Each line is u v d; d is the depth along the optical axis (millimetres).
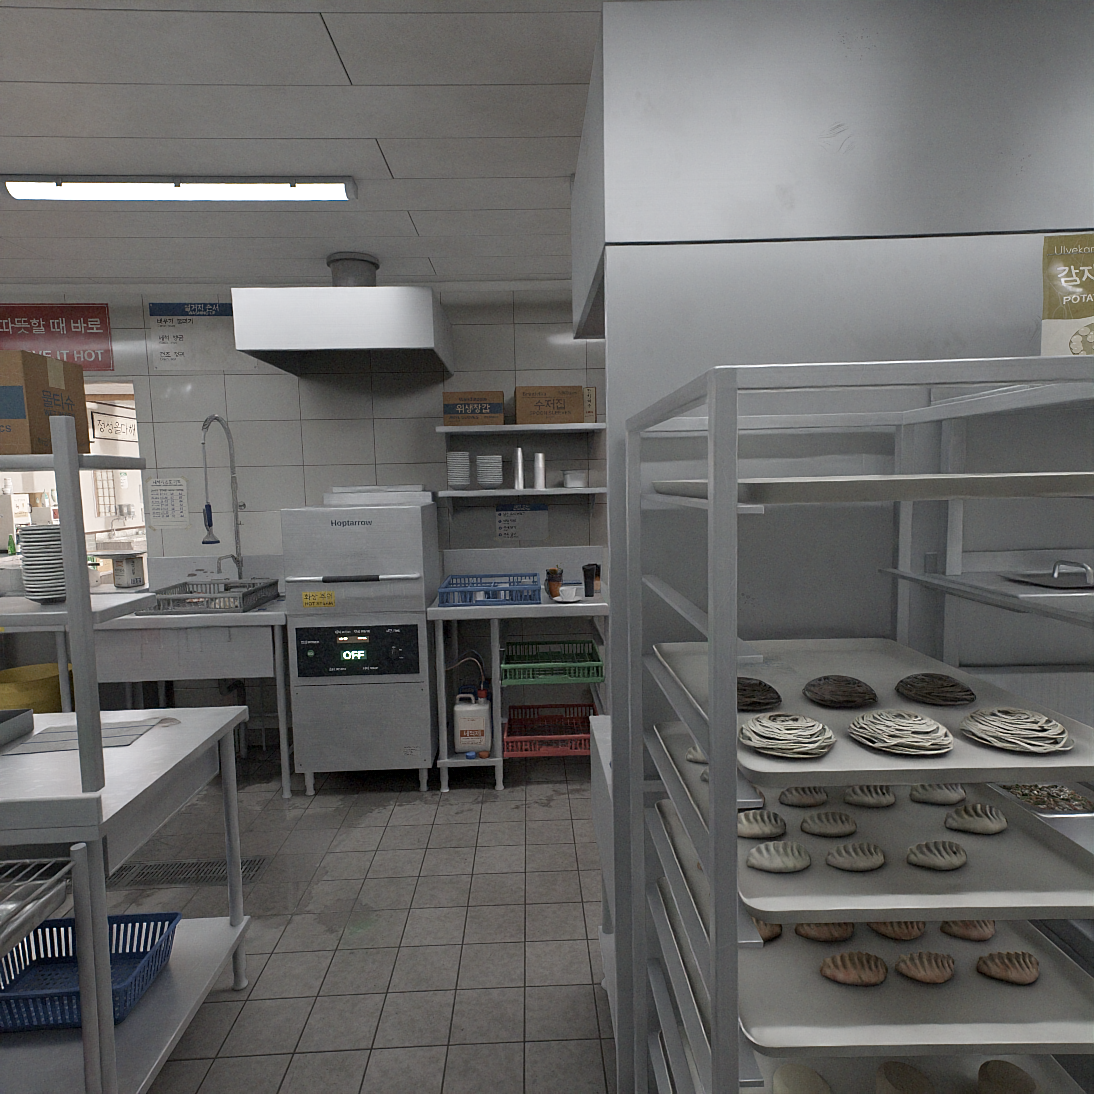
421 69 1924
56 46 1821
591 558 4099
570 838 3014
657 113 1323
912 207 1350
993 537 1414
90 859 1467
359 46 1822
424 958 2290
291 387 3986
